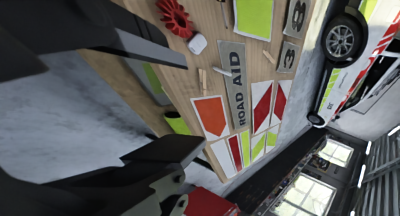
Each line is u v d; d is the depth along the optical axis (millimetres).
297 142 6005
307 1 472
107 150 904
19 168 671
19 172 679
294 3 428
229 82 433
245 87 502
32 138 645
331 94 3194
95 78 676
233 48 374
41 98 597
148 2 218
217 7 290
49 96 609
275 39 473
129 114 873
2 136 583
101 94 726
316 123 4909
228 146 679
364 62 2174
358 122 7193
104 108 768
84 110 715
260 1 344
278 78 640
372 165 5539
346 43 2075
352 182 5350
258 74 518
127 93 613
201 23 287
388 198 3358
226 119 530
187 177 1752
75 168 836
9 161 636
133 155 57
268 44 463
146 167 54
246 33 367
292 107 3111
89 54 474
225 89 443
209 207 1762
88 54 472
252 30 375
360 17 1691
